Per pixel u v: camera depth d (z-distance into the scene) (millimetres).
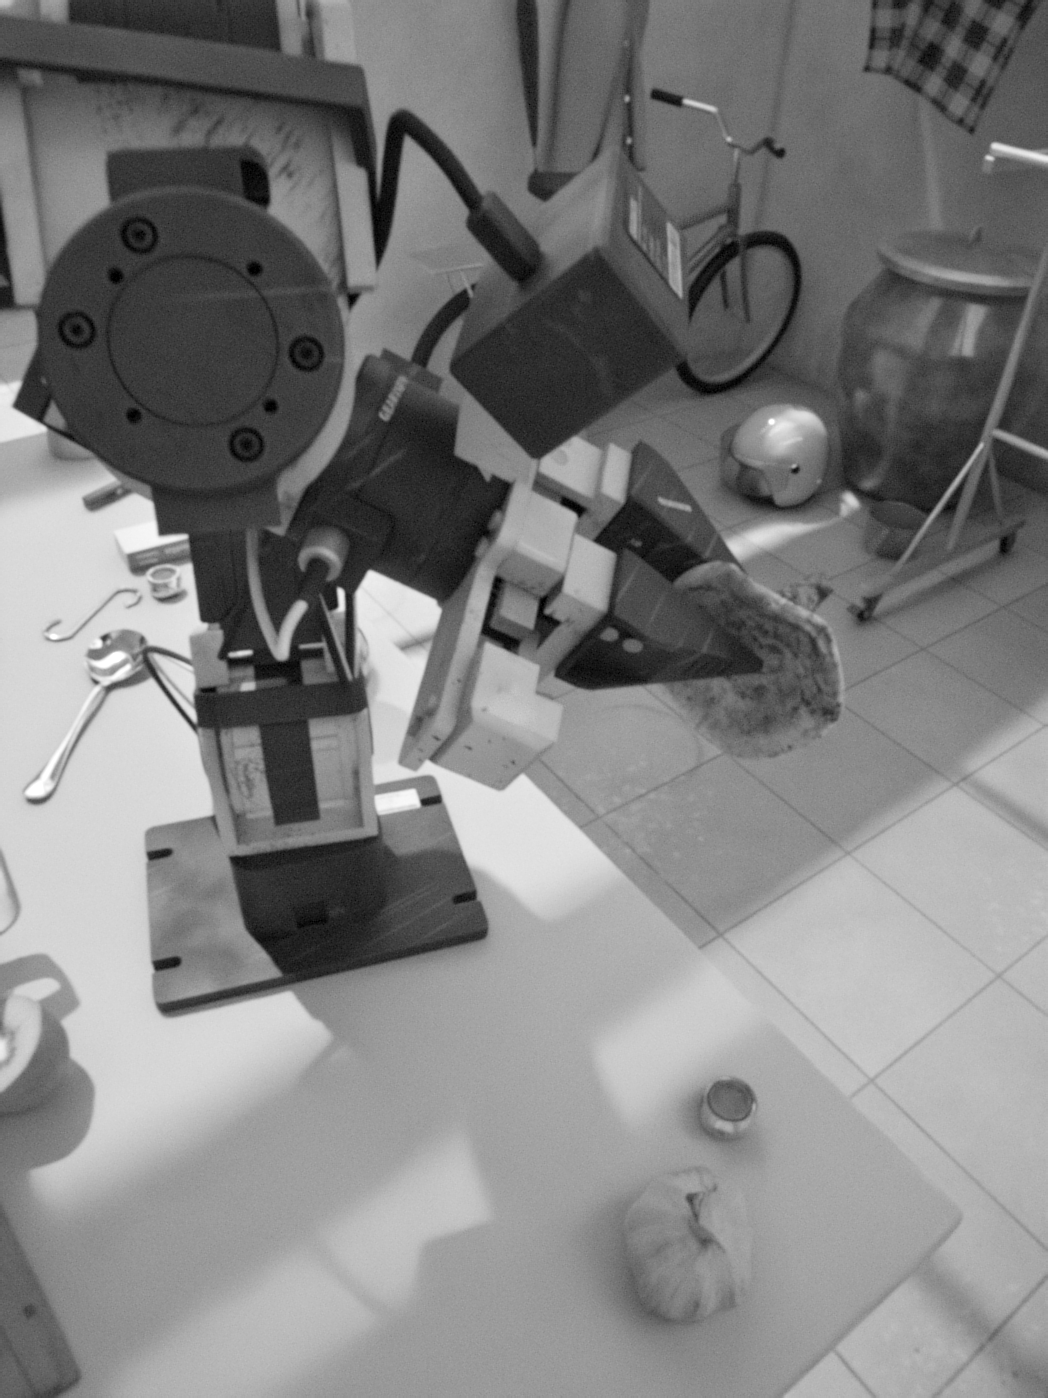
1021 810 1790
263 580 453
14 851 596
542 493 296
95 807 627
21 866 588
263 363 192
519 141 2570
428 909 564
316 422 197
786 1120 484
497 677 244
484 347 223
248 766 456
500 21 2366
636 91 2548
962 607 2293
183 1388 386
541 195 2322
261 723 451
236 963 531
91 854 597
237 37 238
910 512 2473
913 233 2461
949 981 1502
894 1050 1409
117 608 792
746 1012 530
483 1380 393
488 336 222
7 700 702
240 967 529
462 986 537
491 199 222
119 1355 394
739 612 311
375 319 2611
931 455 2466
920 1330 1126
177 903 560
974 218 2627
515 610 269
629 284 210
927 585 2360
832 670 294
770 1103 491
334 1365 395
